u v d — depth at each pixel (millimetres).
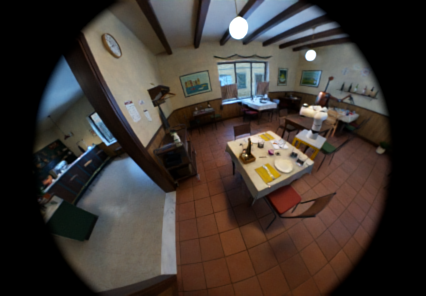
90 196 1831
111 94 596
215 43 2090
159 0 476
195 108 3236
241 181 1598
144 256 839
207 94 3178
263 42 2128
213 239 990
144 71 1309
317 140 938
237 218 1147
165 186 1530
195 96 3130
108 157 3407
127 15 496
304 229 790
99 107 564
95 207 1508
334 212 757
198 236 1043
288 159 852
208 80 2850
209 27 1335
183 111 3380
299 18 781
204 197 1495
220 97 3350
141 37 1049
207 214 1267
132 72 943
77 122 2092
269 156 945
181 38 1563
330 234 611
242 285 555
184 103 3197
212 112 2936
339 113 1574
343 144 829
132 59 923
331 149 1093
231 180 1656
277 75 3047
